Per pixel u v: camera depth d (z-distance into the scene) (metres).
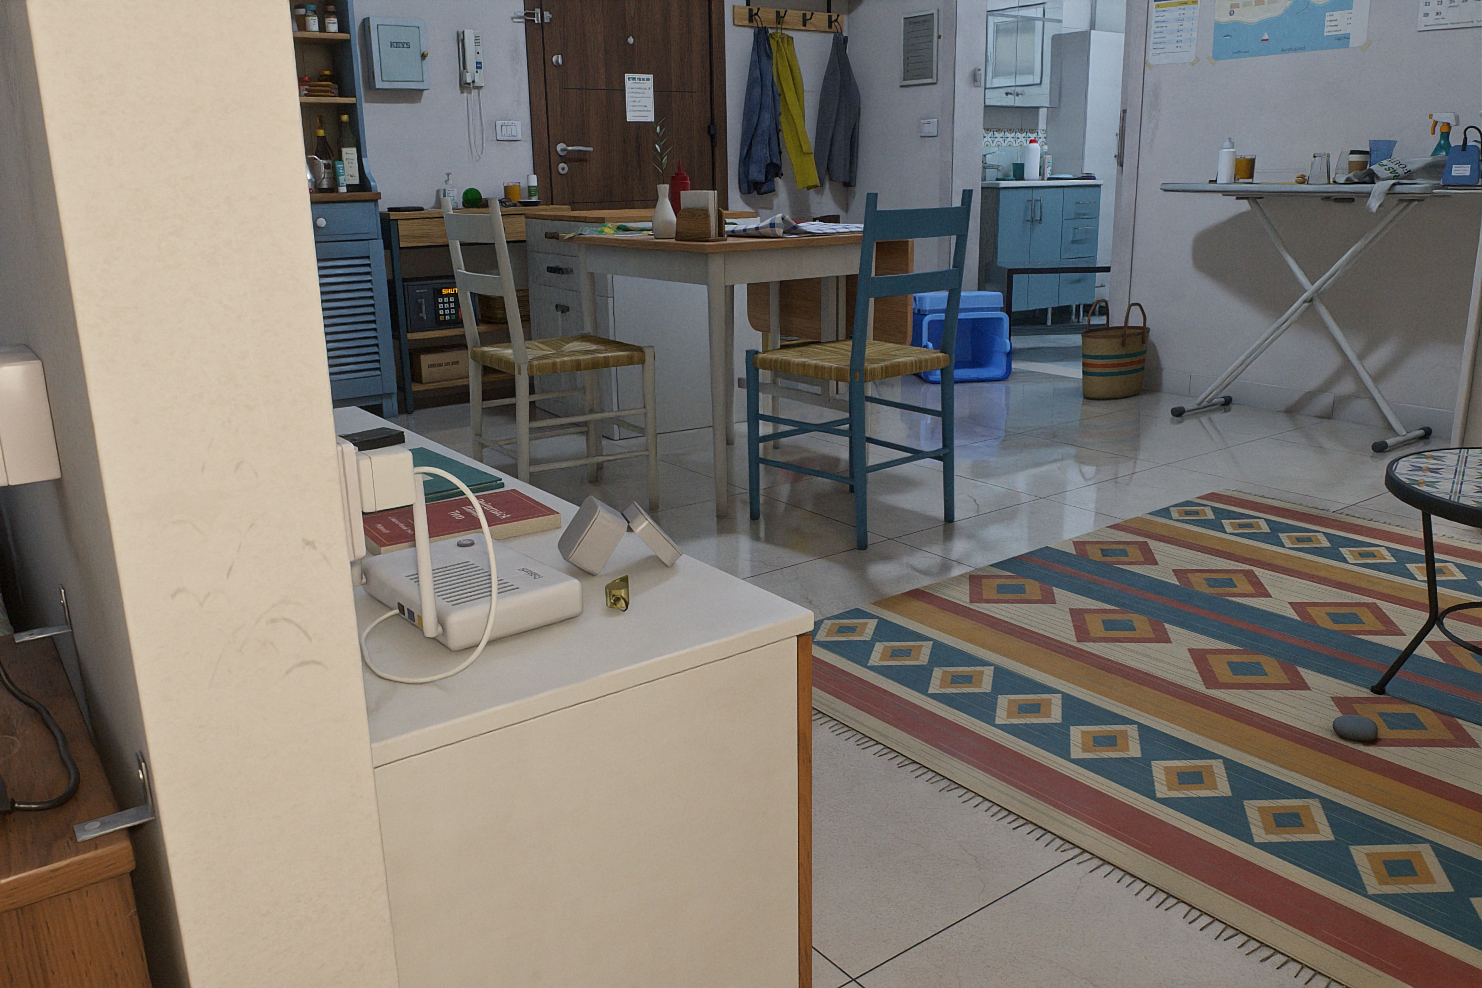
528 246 4.572
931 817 1.697
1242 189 3.991
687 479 3.593
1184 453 3.803
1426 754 1.835
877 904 1.497
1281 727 1.935
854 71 6.004
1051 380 5.139
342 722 0.680
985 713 2.009
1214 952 1.390
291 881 0.680
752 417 3.085
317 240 4.275
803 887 1.056
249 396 0.612
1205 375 4.671
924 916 1.471
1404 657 2.012
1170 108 4.595
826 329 3.564
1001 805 1.718
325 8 4.277
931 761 1.850
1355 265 4.115
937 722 1.980
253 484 0.622
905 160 5.819
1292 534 2.941
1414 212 3.923
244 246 0.595
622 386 4.100
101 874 0.621
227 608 0.627
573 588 0.968
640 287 4.054
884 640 2.329
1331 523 3.024
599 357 3.081
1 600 1.268
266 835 0.666
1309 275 4.257
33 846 0.620
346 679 0.676
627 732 0.896
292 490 0.635
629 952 0.943
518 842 0.856
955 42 5.427
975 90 5.559
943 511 3.209
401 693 0.846
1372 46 3.938
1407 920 1.432
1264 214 4.128
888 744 1.907
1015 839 1.636
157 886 0.711
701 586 1.055
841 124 5.911
